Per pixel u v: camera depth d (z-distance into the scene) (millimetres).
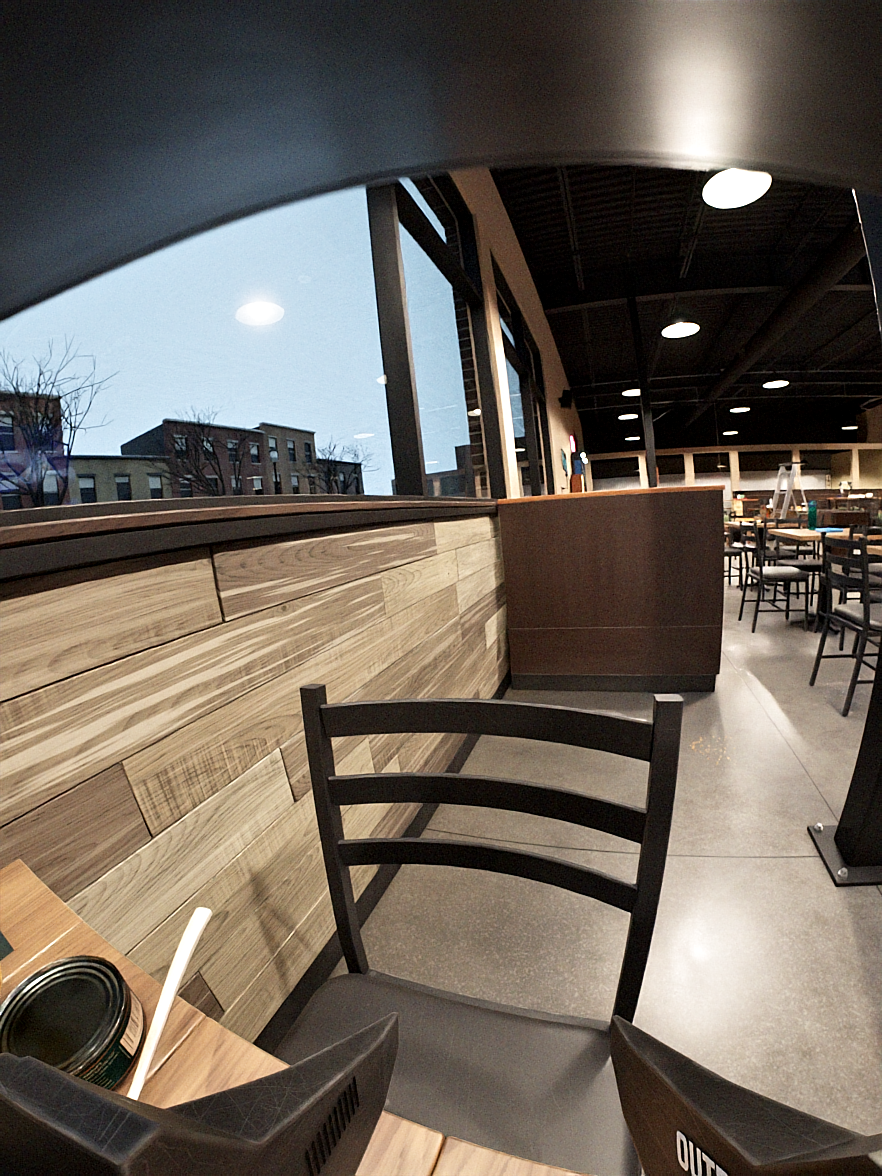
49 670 409
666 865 1069
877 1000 517
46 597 408
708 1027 604
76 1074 118
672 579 2051
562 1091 299
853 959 621
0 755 344
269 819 743
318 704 465
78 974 172
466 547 1861
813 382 8856
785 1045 516
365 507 1055
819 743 1439
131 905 464
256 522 720
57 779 403
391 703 463
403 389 1474
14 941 208
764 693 1960
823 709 1677
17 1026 132
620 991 361
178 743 578
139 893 479
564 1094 296
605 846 1198
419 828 1359
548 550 2254
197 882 575
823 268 3550
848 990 564
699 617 2040
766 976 667
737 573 5320
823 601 2761
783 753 1443
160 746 549
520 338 3982
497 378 2649
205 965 555
